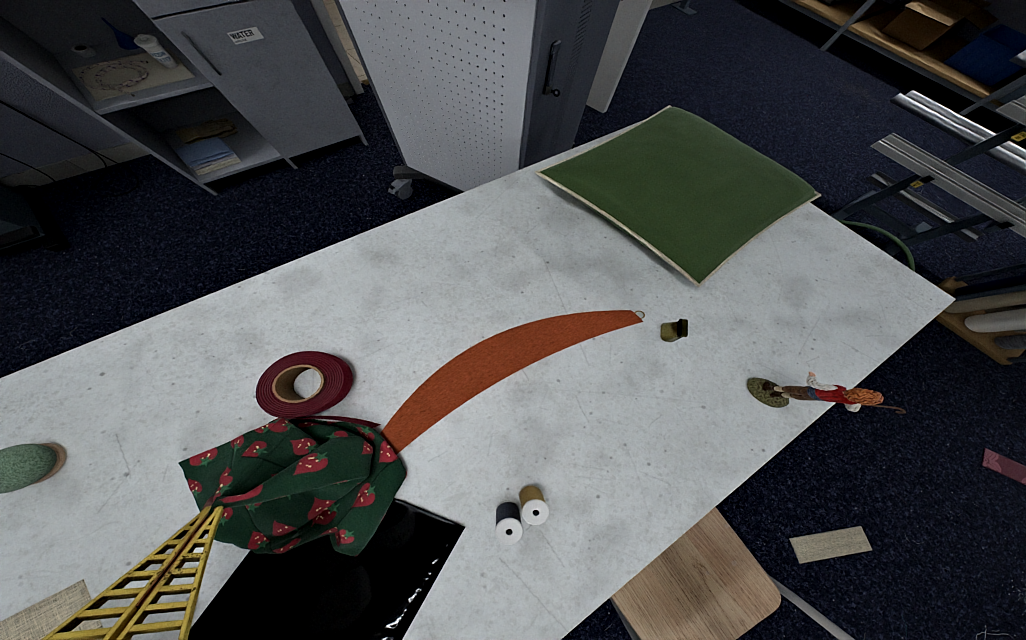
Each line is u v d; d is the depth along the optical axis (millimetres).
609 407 450
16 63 833
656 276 537
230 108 1485
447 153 1114
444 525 379
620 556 384
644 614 614
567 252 544
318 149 1522
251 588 347
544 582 369
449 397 435
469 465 410
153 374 426
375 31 782
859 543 1073
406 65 849
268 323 463
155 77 1071
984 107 2082
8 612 330
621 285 526
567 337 480
